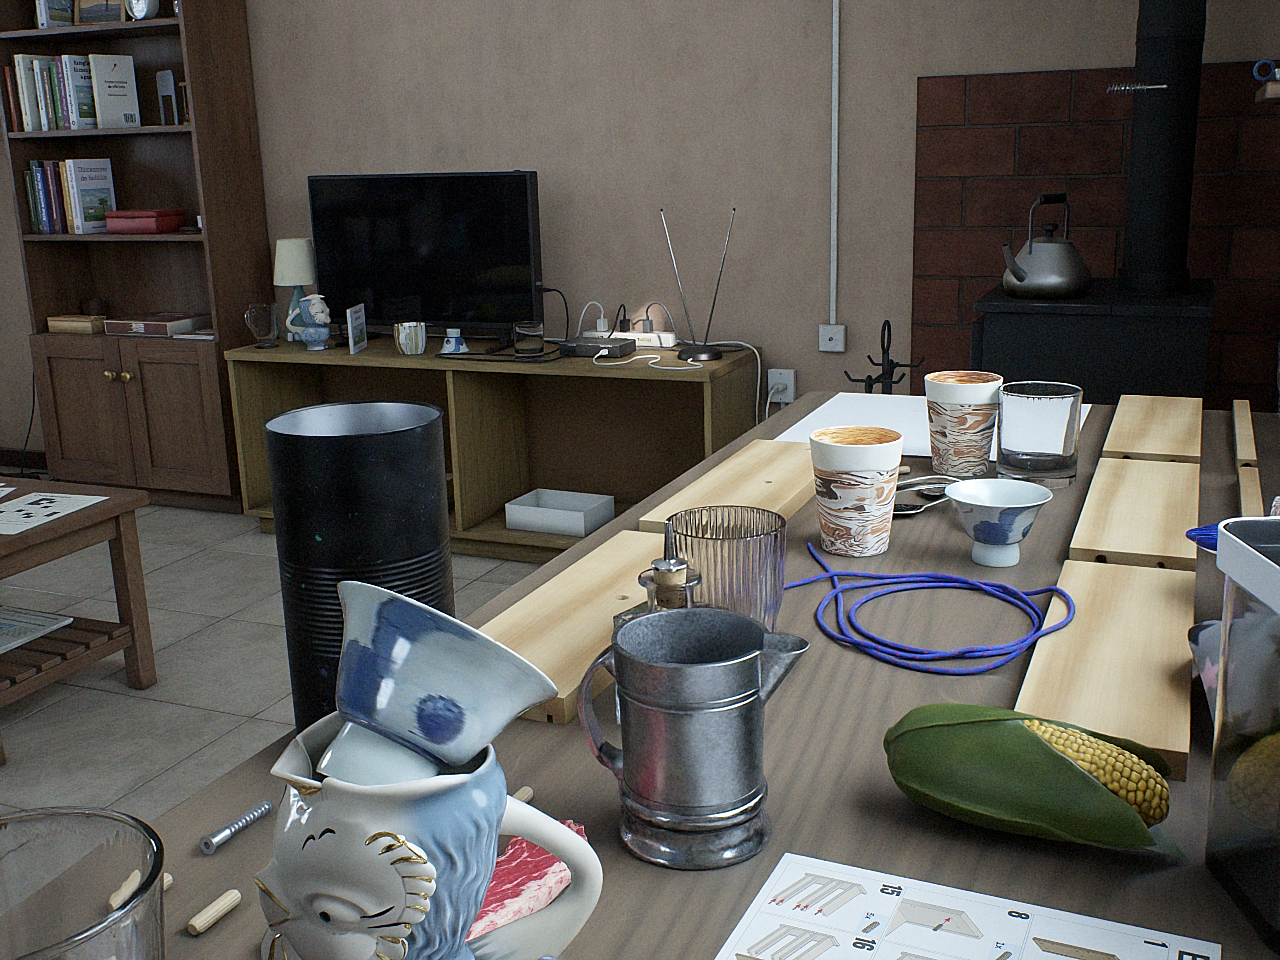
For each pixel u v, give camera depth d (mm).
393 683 421
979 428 1341
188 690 2783
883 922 590
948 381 1397
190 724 2616
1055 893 610
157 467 4184
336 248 3780
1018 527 1052
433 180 3599
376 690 423
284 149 4059
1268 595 543
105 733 2587
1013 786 636
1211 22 2980
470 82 3752
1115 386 2551
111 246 4394
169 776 2399
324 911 417
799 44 3358
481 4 3679
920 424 1595
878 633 935
